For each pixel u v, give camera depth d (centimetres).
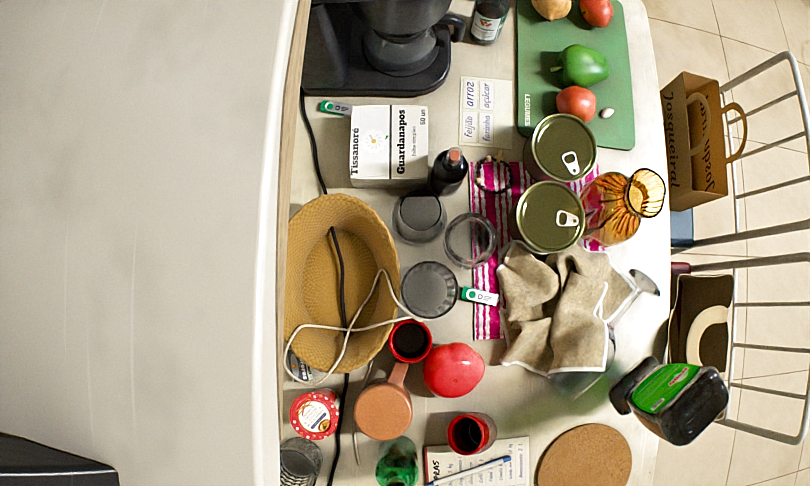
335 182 85.0
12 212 9.9
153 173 10.0
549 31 86.5
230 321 9.7
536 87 85.5
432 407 82.0
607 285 79.8
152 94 10.1
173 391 9.6
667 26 167.4
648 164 85.3
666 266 83.8
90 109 10.1
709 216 161.3
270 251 10.3
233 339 9.7
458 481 80.4
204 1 10.3
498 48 87.1
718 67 166.2
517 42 86.6
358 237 83.6
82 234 9.9
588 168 76.8
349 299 82.9
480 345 82.8
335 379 82.4
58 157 10.0
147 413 9.6
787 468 152.7
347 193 84.9
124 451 9.5
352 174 78.1
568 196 76.6
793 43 168.1
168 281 9.8
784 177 162.6
